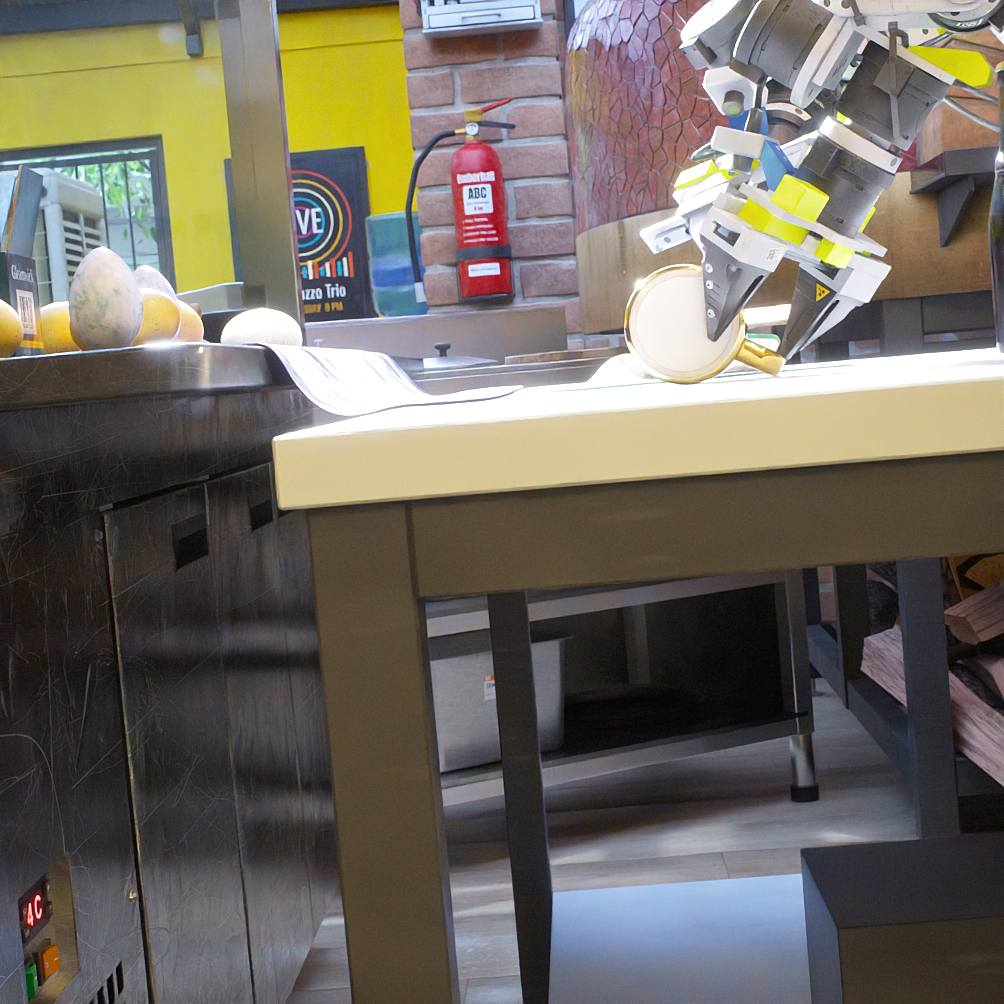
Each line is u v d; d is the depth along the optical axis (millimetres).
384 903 844
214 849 1947
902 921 1533
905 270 2999
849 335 3453
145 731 1695
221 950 1939
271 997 2193
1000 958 1527
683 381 1337
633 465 818
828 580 5200
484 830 3641
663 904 2190
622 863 3313
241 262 2958
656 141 3355
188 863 1822
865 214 1323
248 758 2177
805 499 826
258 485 2400
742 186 1296
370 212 8262
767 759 4056
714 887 2241
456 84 5057
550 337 4020
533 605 3356
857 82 1298
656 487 828
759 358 1348
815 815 3533
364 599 836
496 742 3386
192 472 2003
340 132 8245
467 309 5089
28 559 1383
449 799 3283
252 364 1337
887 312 3035
